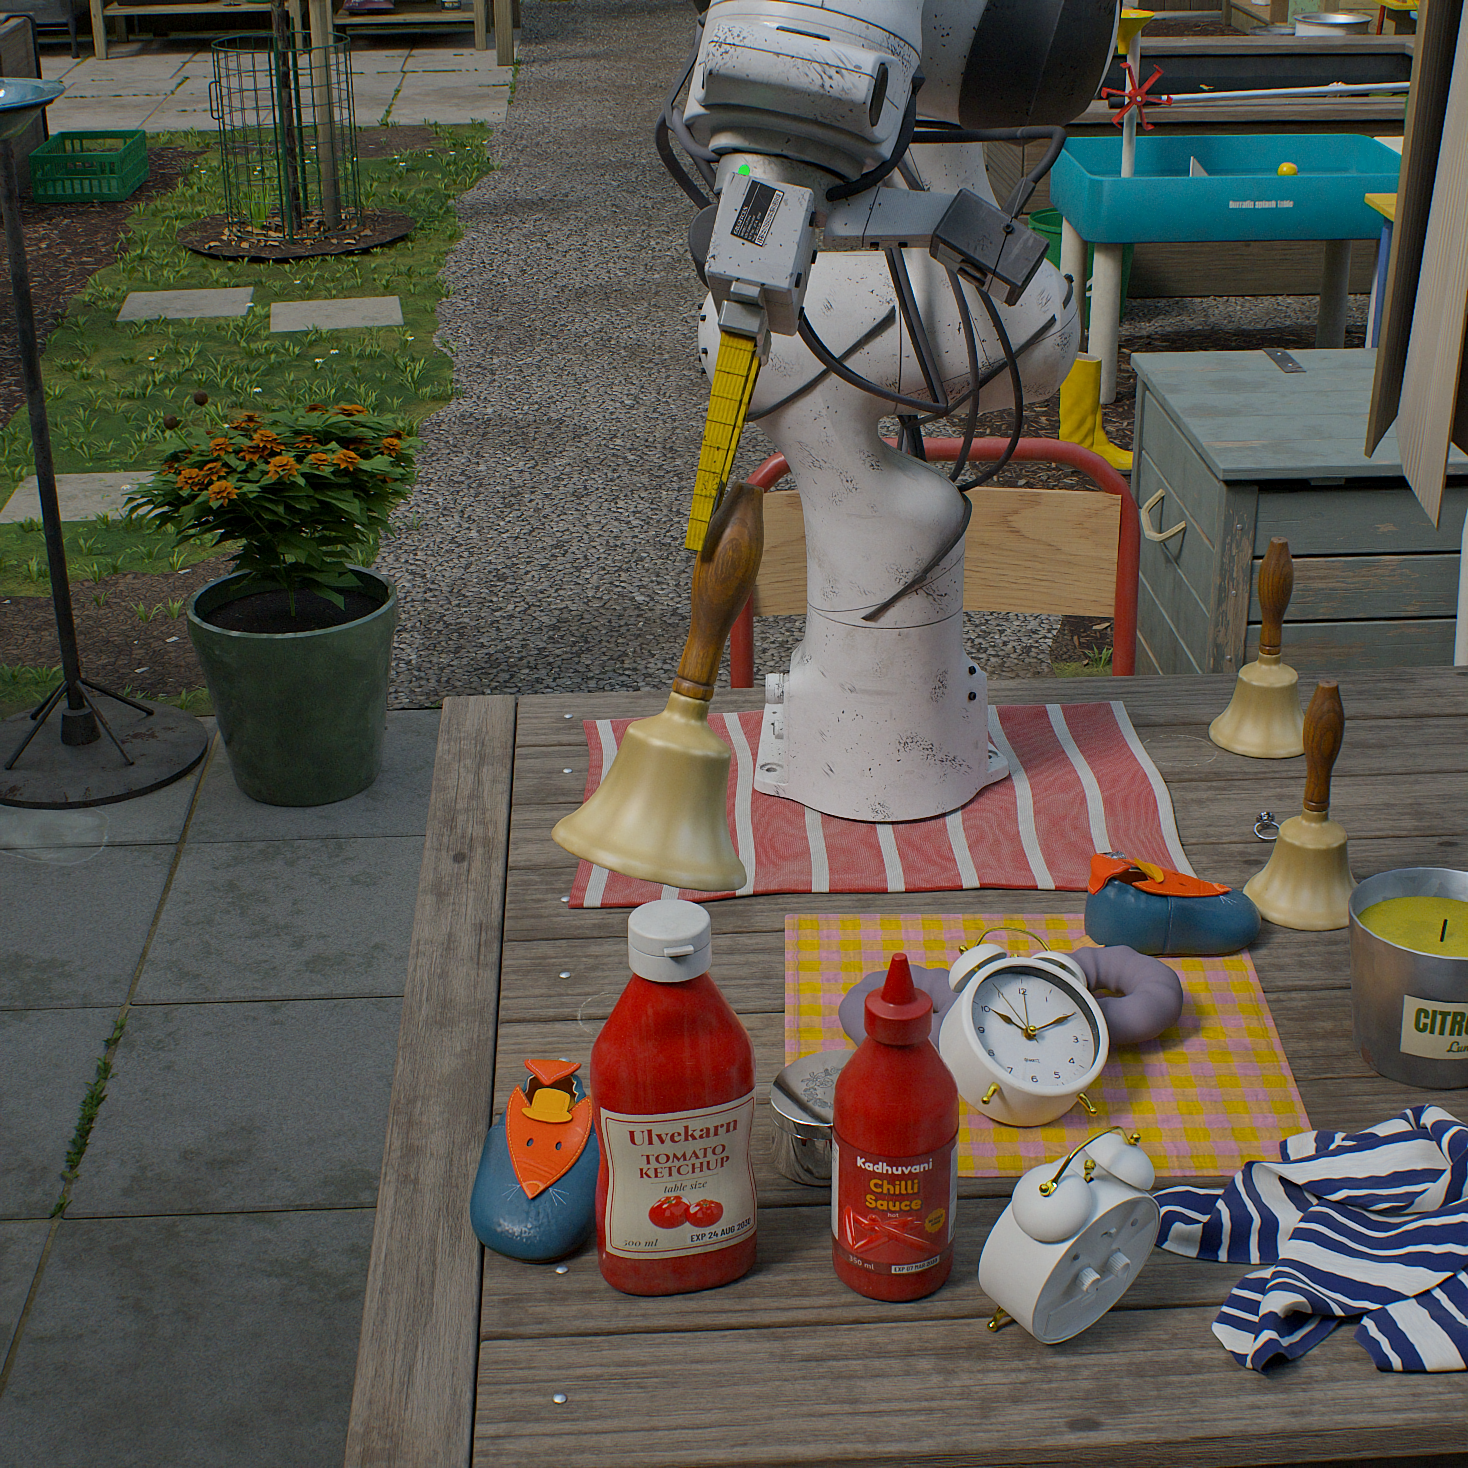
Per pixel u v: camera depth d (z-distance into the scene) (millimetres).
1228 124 5842
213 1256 2430
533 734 1819
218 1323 2331
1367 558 3089
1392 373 1419
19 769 3451
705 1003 1136
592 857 938
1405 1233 1196
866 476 1576
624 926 1543
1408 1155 1253
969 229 928
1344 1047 1400
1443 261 1288
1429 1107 1282
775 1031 1424
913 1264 1174
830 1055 1323
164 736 3553
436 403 5224
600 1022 1435
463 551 4351
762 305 924
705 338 1564
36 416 3320
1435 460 1287
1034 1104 1303
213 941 3032
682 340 5680
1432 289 1308
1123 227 4971
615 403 5205
